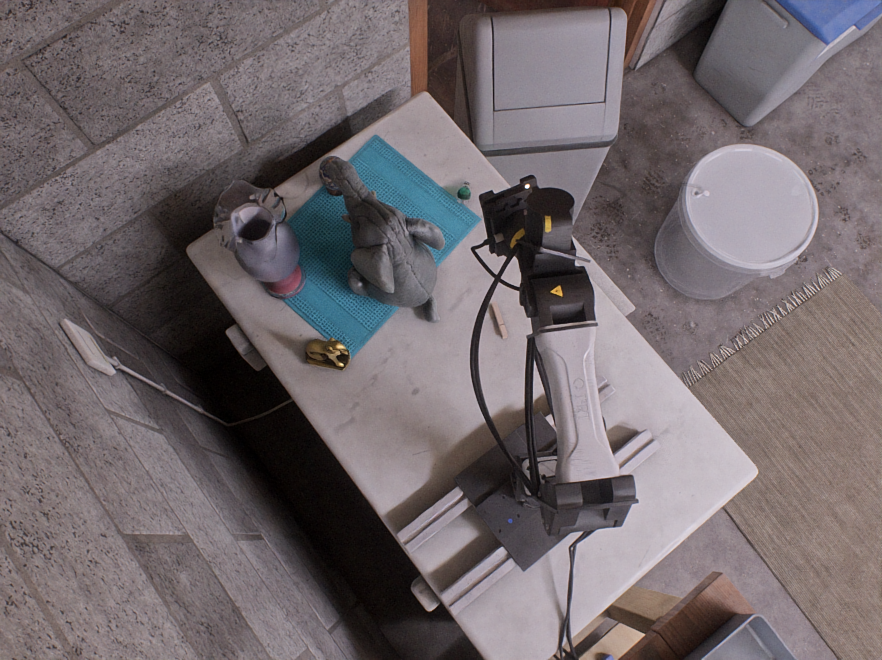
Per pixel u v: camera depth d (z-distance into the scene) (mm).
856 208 2388
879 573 2068
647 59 2498
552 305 826
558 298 828
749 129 2461
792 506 2113
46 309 1100
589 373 814
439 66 2504
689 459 1303
